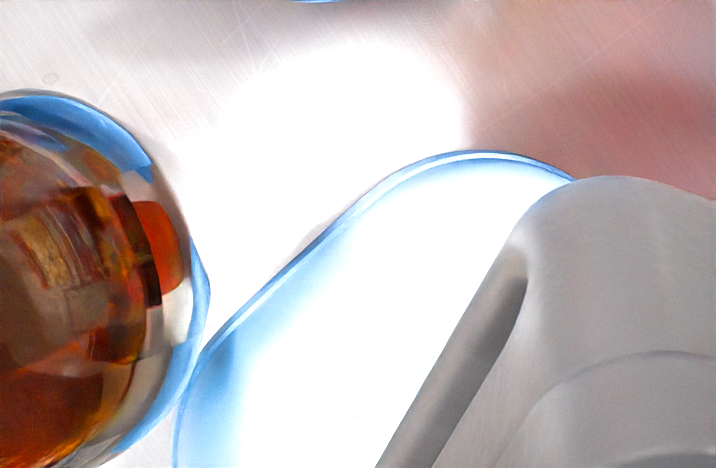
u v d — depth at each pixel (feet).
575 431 0.211
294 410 1.016
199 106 1.147
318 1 1.002
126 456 1.150
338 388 1.014
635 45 1.162
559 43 1.159
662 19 1.163
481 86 1.157
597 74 1.161
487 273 0.251
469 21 1.155
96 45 1.142
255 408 1.025
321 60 1.150
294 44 1.149
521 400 0.225
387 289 1.025
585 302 0.227
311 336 1.030
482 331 0.255
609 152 1.163
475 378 0.263
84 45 1.141
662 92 1.164
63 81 1.141
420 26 1.154
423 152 1.156
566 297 0.229
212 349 1.118
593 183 0.245
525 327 0.232
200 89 1.146
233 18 1.146
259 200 1.150
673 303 0.227
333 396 1.014
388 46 1.153
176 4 1.144
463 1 1.155
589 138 1.162
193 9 1.145
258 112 1.149
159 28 1.144
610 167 1.163
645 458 0.203
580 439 0.210
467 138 1.157
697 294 0.230
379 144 1.154
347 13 1.151
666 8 1.163
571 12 1.159
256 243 1.151
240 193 1.150
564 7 1.159
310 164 1.152
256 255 1.151
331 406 1.013
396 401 1.012
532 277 0.236
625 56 1.162
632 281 0.228
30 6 1.138
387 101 1.154
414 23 1.153
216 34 1.146
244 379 1.039
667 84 1.164
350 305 1.030
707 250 0.238
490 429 0.232
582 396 0.214
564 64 1.160
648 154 1.165
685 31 1.164
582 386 0.215
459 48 1.155
